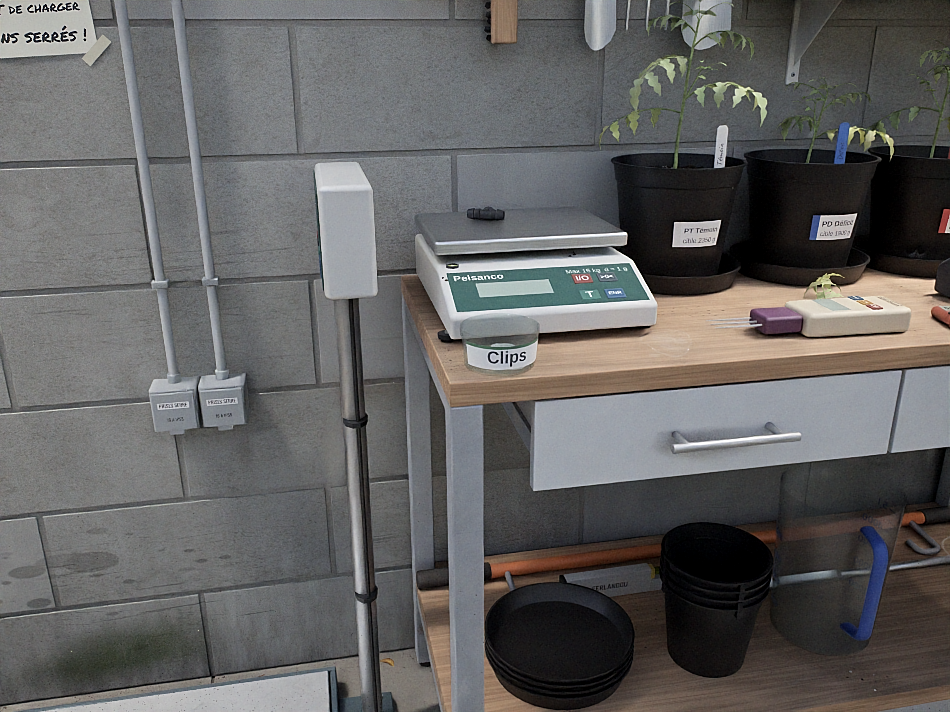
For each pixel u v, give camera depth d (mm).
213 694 1517
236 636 1608
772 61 1427
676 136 1306
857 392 1068
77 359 1367
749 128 1460
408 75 1317
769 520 1771
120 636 1558
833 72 1456
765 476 1729
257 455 1488
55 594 1506
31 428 1391
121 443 1430
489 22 1291
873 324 1089
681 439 1011
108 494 1457
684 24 1272
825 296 1187
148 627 1563
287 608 1609
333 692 1525
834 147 1505
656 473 1049
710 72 1412
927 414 1103
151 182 1278
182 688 1537
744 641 1291
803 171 1268
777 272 1327
